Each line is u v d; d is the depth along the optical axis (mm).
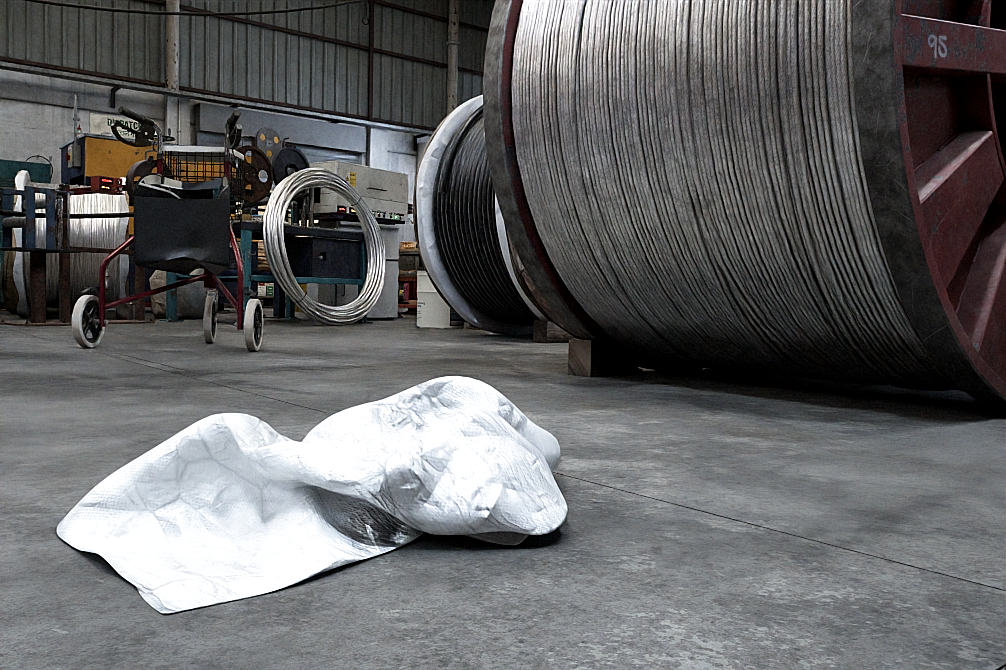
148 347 3360
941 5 1701
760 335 2116
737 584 734
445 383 901
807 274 1815
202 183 3463
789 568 781
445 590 703
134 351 3143
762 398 2111
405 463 804
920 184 1627
